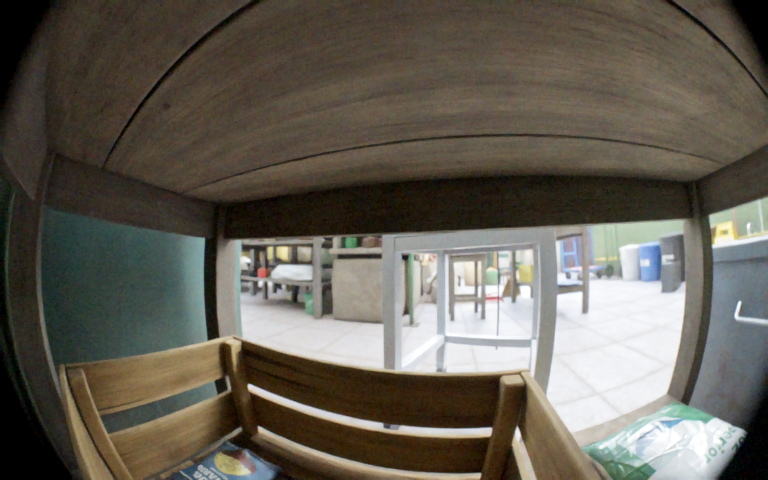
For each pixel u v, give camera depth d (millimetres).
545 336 339
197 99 114
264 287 2535
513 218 278
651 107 91
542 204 270
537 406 139
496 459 164
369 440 227
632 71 71
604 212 243
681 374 136
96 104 60
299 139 197
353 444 230
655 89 73
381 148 224
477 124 176
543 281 359
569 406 430
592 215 248
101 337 154
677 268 1059
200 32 64
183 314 363
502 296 2616
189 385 193
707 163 108
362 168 273
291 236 354
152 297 293
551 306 343
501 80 120
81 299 130
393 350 507
